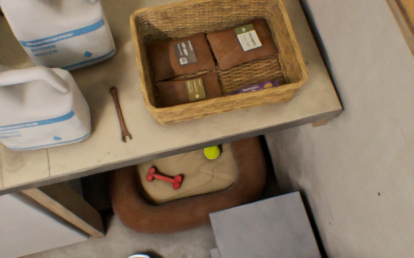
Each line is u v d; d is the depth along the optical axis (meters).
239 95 0.891
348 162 1.070
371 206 0.999
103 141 0.964
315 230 1.461
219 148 1.832
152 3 1.107
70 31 0.892
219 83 1.016
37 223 1.278
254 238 1.367
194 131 0.977
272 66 1.036
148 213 1.636
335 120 1.091
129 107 0.996
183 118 0.964
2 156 0.947
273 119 0.992
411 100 0.751
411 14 0.679
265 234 1.372
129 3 1.106
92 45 0.959
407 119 0.776
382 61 0.814
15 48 1.050
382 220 0.960
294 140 1.467
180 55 1.021
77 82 1.018
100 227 1.685
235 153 1.780
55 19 0.858
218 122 0.986
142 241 1.742
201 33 1.057
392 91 0.804
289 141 1.527
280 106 1.004
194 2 0.979
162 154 0.971
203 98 0.971
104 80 1.021
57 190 1.183
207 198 1.670
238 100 0.921
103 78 1.023
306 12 1.119
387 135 0.857
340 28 0.952
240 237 1.367
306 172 1.416
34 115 0.797
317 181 1.330
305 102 1.010
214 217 1.389
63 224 1.385
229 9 1.025
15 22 0.829
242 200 1.663
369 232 1.041
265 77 1.025
